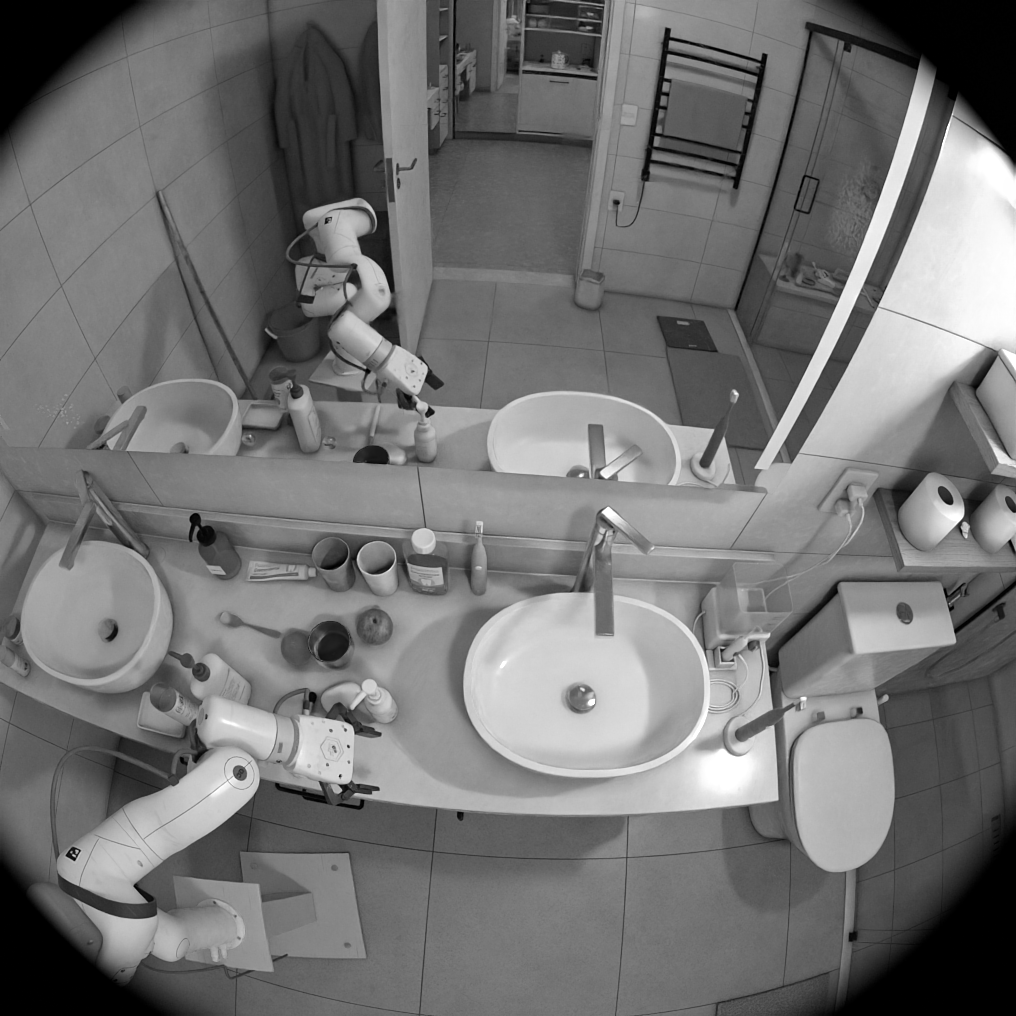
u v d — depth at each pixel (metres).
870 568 1.082
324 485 0.956
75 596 0.988
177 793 0.496
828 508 0.896
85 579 1.006
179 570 1.081
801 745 1.203
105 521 0.950
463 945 1.240
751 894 1.303
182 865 1.289
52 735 1.148
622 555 1.039
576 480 0.899
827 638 1.145
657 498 0.923
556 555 1.053
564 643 1.005
